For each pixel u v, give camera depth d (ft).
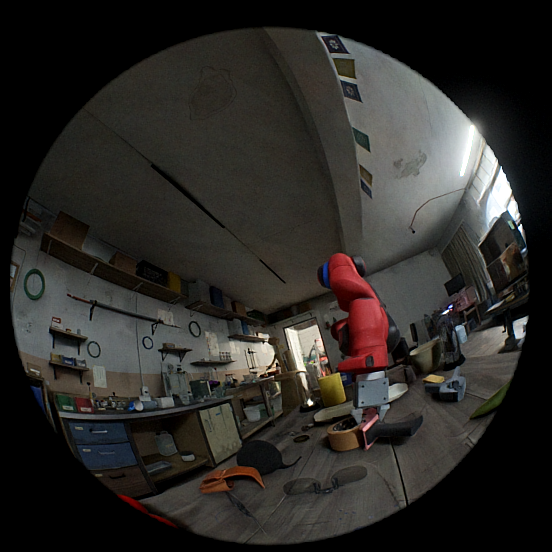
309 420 1.987
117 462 1.611
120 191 4.182
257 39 1.302
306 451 1.129
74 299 3.786
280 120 3.801
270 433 1.812
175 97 2.413
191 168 4.575
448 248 11.566
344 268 2.103
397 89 2.348
